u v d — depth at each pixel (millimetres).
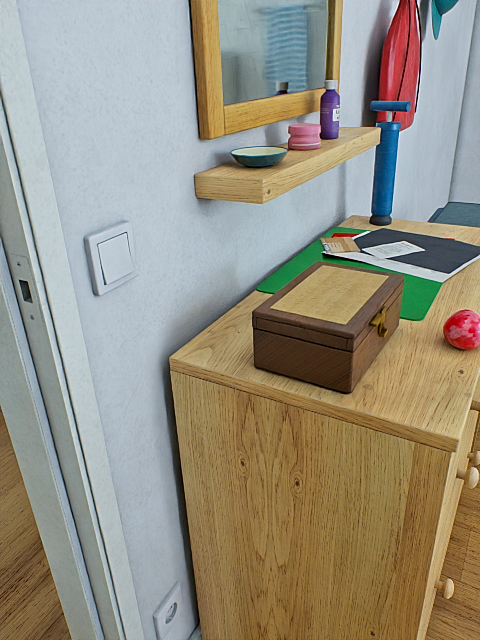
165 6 695
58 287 607
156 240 775
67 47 573
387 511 728
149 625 981
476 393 1029
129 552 874
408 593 774
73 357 650
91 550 797
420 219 2559
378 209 1387
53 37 555
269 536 884
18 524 1625
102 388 733
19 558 1512
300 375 740
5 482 1793
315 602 896
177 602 1041
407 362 782
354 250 1210
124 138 676
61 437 700
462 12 2477
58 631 1312
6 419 726
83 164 625
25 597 1400
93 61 608
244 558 947
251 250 1050
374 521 748
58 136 585
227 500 901
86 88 606
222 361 807
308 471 773
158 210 766
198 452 887
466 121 3012
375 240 1279
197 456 893
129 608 878
